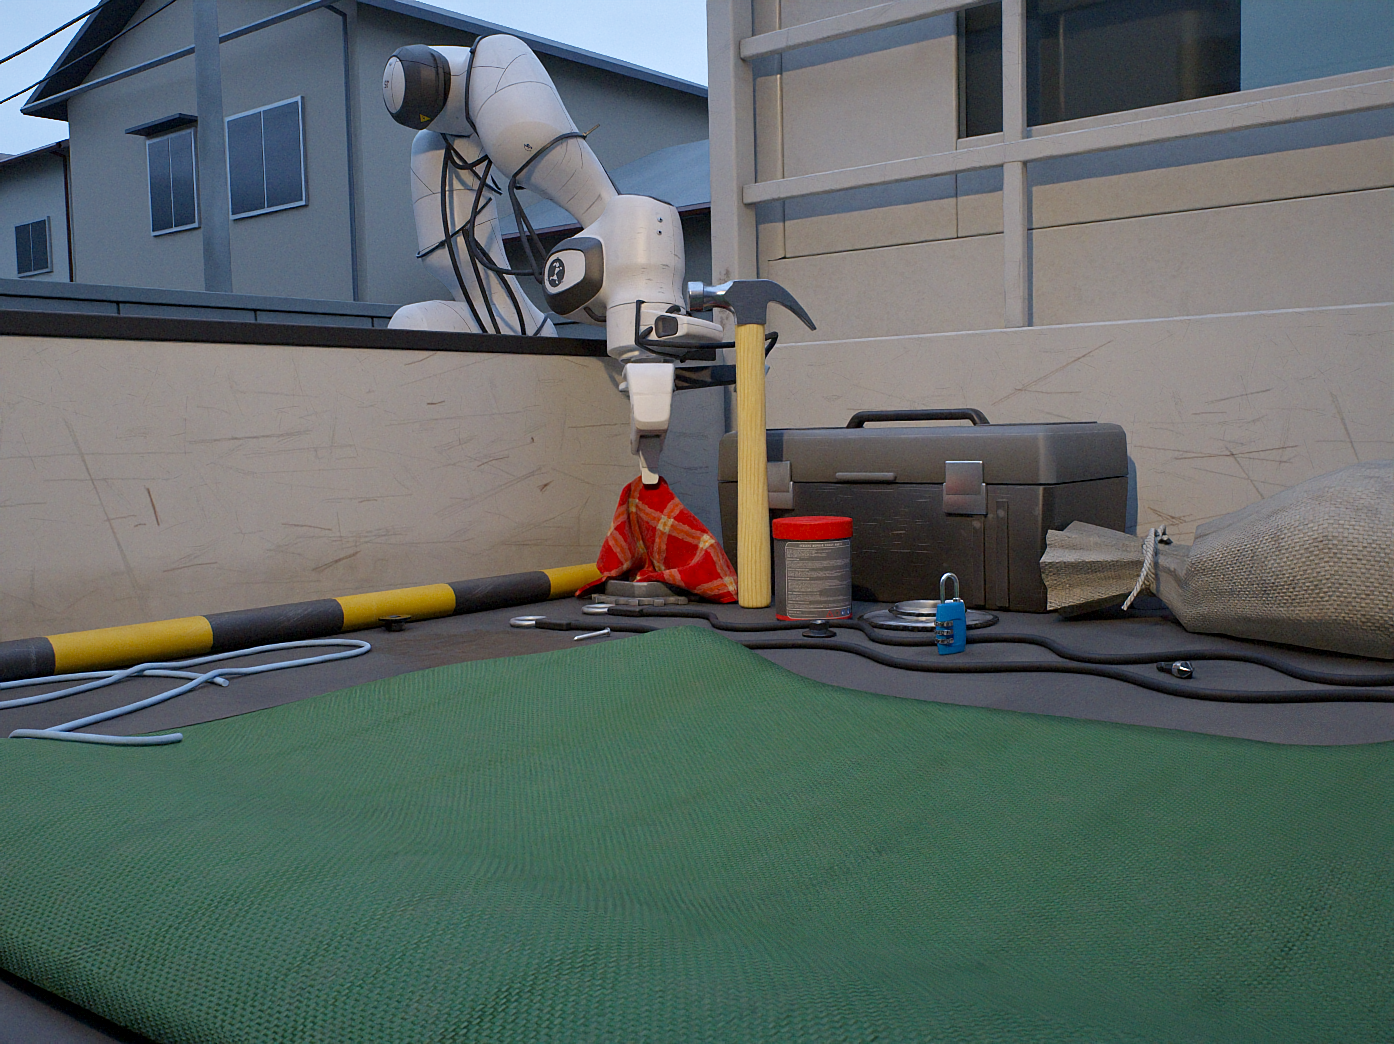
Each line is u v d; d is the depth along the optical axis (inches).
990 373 61.68
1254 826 23.37
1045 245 62.68
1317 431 53.00
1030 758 28.61
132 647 43.22
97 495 45.14
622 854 22.67
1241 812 24.30
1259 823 23.53
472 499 57.90
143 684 40.42
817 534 48.92
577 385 62.66
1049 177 62.32
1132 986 16.68
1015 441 50.53
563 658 36.48
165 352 46.87
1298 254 55.75
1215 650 40.32
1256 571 40.99
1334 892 19.73
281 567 50.70
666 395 54.68
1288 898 19.73
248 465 49.50
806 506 56.52
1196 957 17.84
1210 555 43.05
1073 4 63.04
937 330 66.54
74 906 18.98
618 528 57.44
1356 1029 15.44
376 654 44.92
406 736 31.88
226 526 48.88
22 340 43.10
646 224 57.51
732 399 71.57
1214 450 55.56
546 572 57.79
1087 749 29.26
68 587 44.47
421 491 55.74
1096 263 61.20
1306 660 39.92
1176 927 18.94
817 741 30.62
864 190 68.60
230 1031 15.29
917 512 53.30
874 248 68.57
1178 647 42.67
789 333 72.15
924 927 19.05
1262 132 56.30
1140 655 39.90
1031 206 62.98
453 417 56.95
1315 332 52.79
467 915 16.98
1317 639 40.05
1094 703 34.61
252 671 41.63
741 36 70.52
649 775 28.09
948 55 65.12
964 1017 13.40
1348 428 52.28
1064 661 38.94
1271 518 40.74
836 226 69.81
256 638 46.75
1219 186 57.55
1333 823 23.22
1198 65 59.89
